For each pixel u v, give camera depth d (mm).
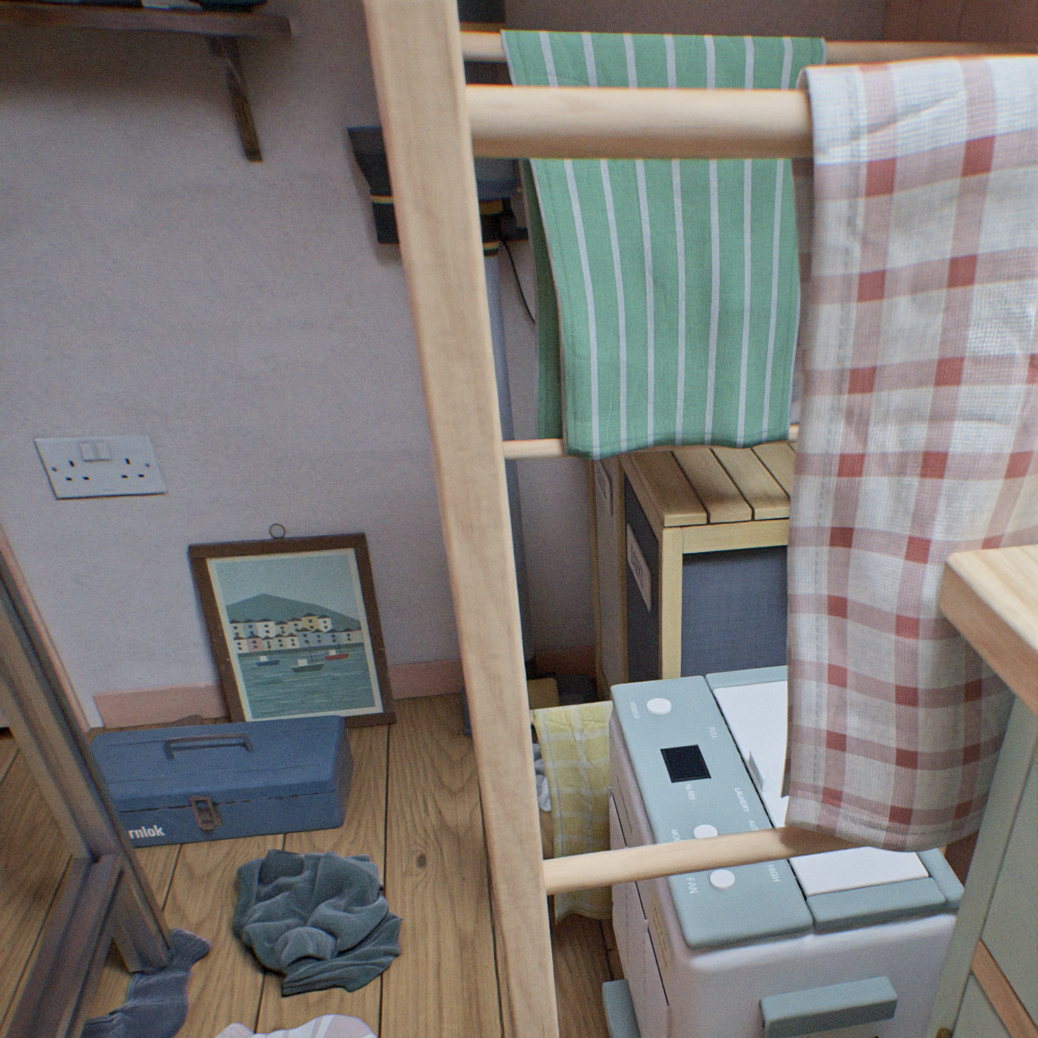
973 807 439
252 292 1410
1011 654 325
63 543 1554
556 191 766
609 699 1708
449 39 257
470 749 1718
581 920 1396
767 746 856
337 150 1336
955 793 426
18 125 1253
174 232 1350
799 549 382
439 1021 1252
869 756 418
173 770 1489
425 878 1458
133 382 1444
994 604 334
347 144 1334
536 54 726
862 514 370
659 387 884
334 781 1499
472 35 718
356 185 1363
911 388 341
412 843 1520
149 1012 1237
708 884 715
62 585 1591
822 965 715
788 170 806
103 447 1471
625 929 976
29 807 1572
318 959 1285
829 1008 715
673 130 283
